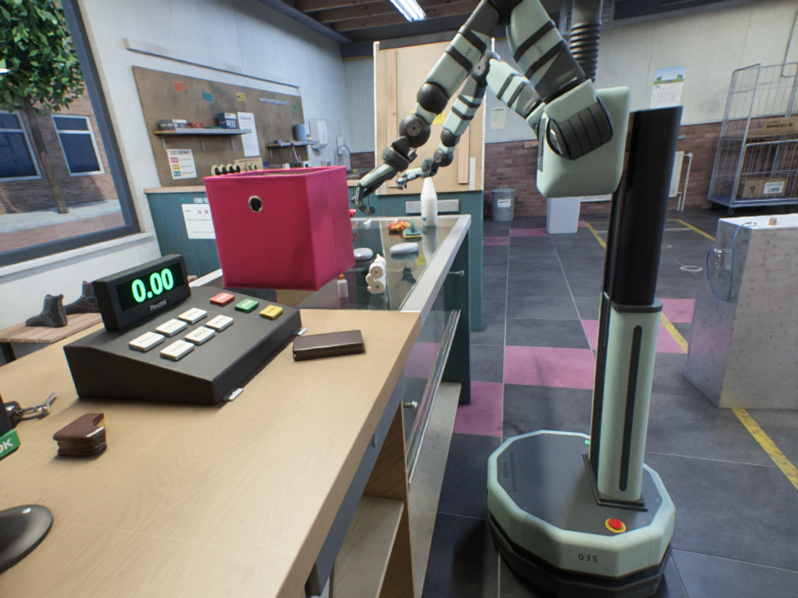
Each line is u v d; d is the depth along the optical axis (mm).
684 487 1822
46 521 489
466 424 2264
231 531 460
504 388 2558
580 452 1644
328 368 769
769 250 2042
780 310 2119
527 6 952
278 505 486
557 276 4423
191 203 3534
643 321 1228
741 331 2163
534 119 1398
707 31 6501
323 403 667
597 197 7191
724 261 2202
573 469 1566
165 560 436
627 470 1375
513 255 5286
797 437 2075
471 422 2277
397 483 1134
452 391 2325
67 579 429
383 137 3082
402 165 1042
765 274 2075
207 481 530
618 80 6875
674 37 6591
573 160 1027
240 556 432
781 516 1690
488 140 7510
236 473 538
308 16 5872
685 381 2531
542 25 955
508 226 6918
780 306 2113
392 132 3047
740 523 1664
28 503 525
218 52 4468
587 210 7371
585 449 1658
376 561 992
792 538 1607
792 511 1709
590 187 1136
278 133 5523
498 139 7472
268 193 1126
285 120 5688
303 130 5839
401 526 1174
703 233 5601
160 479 540
